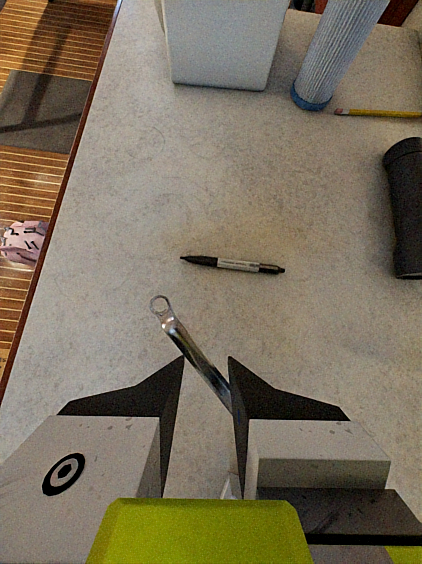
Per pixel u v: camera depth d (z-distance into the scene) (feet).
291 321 0.706
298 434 0.177
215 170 0.813
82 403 0.214
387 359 0.696
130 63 0.901
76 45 4.165
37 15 4.274
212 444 0.617
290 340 0.692
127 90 0.870
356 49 0.697
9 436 0.594
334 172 0.840
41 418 0.608
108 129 0.826
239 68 0.815
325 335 0.702
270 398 0.233
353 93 0.934
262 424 0.186
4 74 3.925
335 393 0.665
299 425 0.186
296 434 0.177
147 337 0.670
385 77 0.965
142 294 0.698
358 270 0.757
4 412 0.606
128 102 0.858
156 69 0.902
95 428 0.177
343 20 0.631
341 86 0.939
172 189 0.785
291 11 1.023
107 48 0.911
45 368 0.636
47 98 3.854
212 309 0.700
